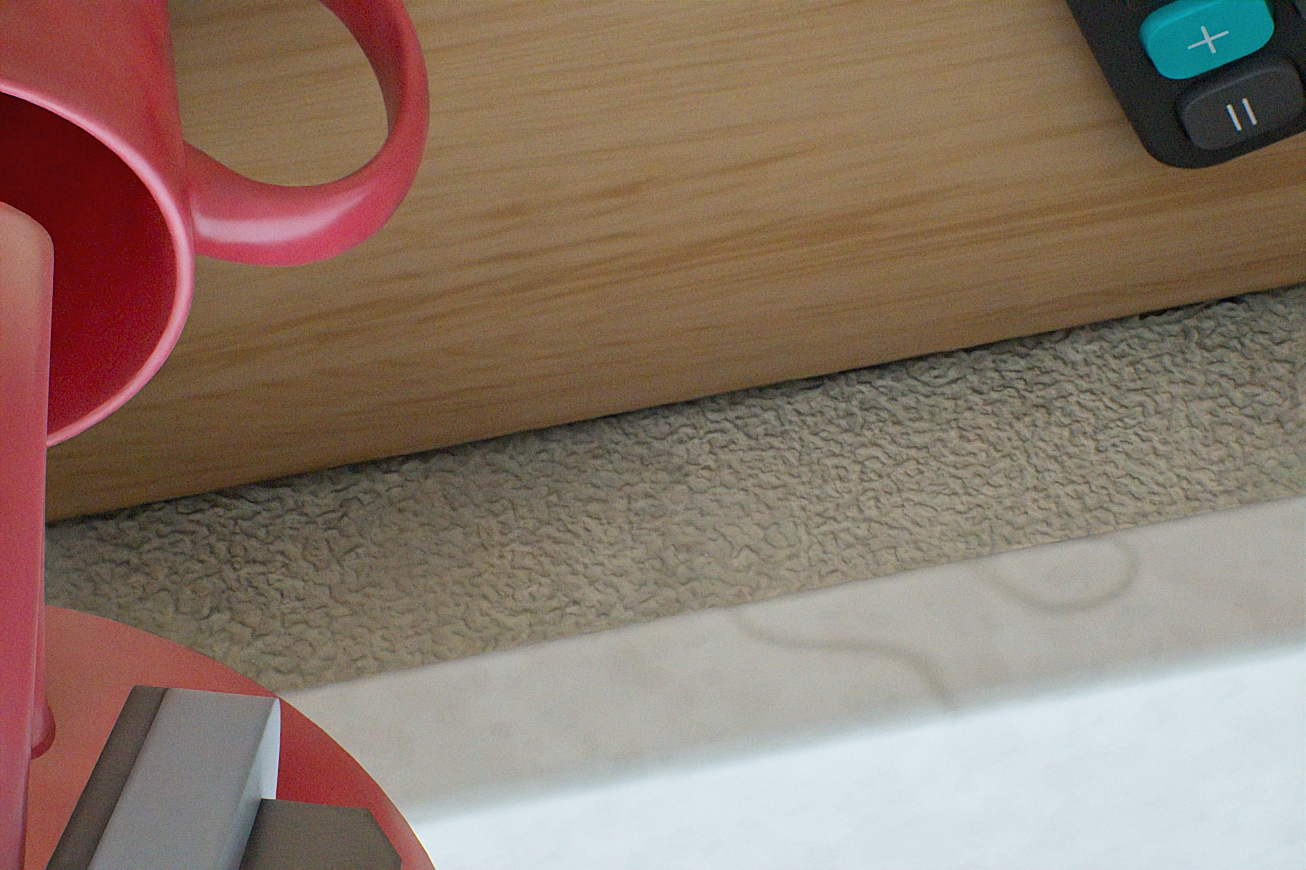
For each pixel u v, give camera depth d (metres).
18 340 0.125
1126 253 0.569
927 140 0.534
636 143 0.521
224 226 0.402
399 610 0.558
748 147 0.527
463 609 0.557
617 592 0.557
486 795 0.411
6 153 0.451
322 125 0.503
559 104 0.510
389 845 0.126
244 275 0.529
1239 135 0.527
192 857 0.114
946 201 0.548
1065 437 0.573
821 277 0.558
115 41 0.382
